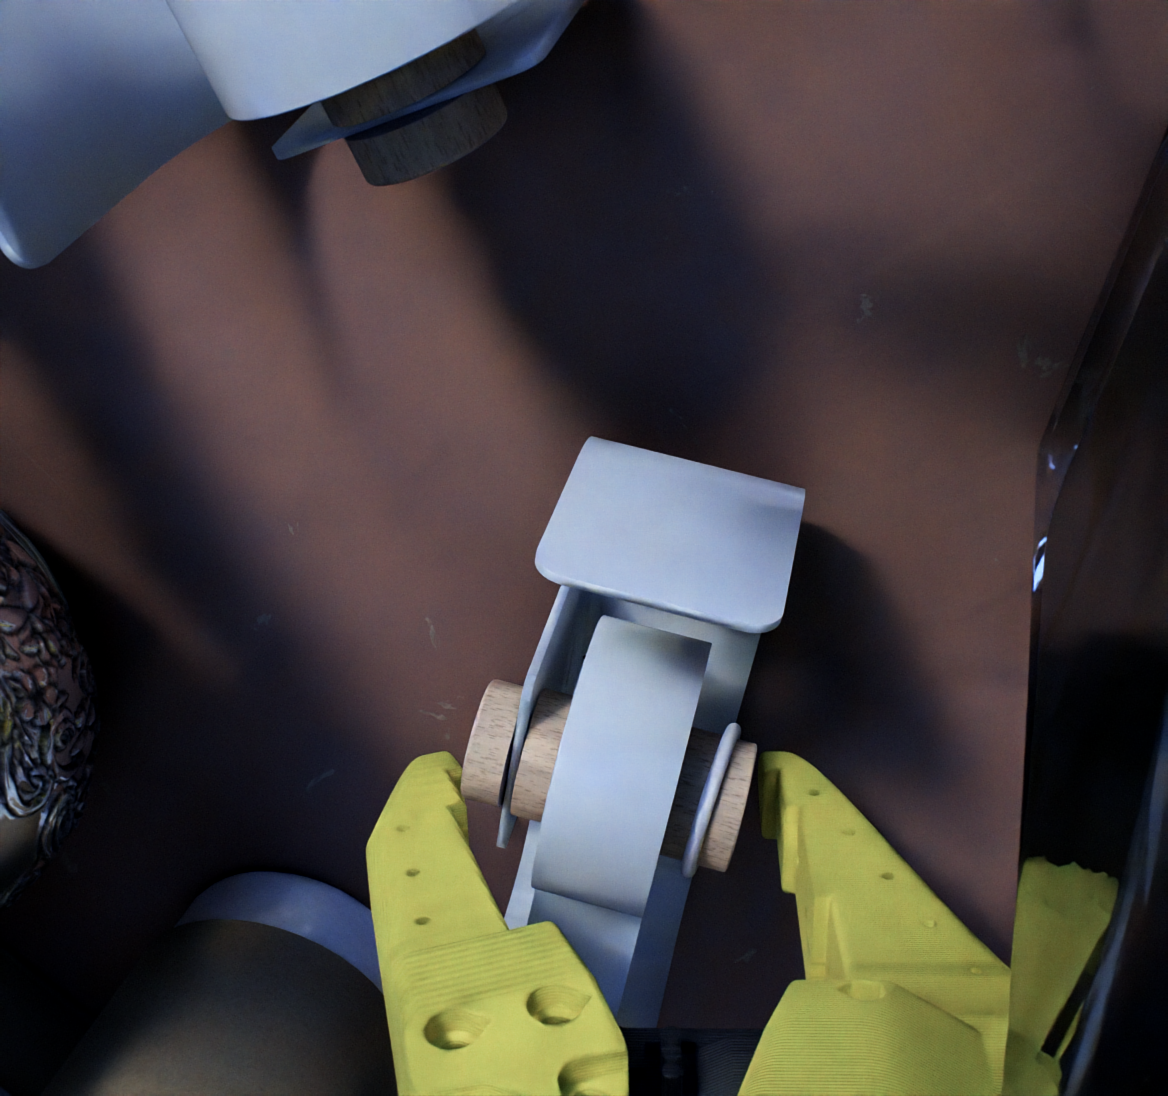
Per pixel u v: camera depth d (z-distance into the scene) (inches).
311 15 5.71
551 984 6.16
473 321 8.54
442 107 6.24
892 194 7.63
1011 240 7.63
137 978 10.68
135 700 10.83
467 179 8.07
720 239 7.95
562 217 8.08
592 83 7.64
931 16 7.12
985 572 8.73
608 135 7.77
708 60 7.45
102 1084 9.70
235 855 11.53
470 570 9.53
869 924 7.29
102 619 10.45
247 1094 9.71
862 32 7.22
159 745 11.03
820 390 8.32
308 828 11.19
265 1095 9.76
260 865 11.53
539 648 8.18
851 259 7.86
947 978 6.87
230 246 8.61
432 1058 5.83
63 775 9.42
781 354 8.25
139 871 11.89
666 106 7.62
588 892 8.10
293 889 11.22
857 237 7.79
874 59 7.28
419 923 7.44
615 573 7.04
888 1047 5.86
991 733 9.36
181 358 9.11
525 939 6.56
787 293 8.04
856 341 8.11
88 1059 10.01
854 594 9.01
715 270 8.06
